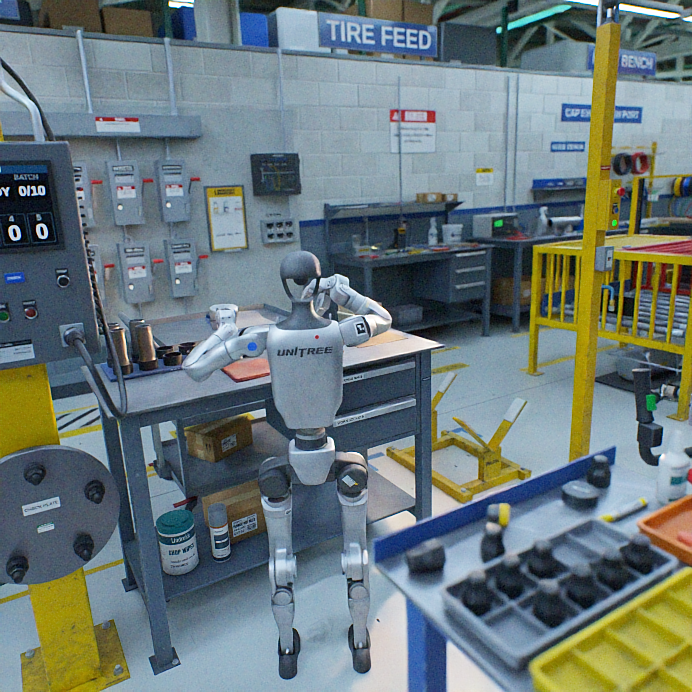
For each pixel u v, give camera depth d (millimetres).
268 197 5044
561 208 6952
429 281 5716
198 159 4680
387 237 5782
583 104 6780
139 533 1759
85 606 1777
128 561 2194
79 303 1501
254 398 1873
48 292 1460
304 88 5030
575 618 748
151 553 1792
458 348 5434
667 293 5007
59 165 1416
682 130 7826
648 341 3720
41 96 4077
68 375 4534
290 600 1798
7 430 1568
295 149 5101
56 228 1435
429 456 2307
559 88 6540
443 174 5968
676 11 6304
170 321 3035
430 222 5859
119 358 1931
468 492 2787
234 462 2926
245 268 5069
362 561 1781
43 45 4019
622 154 7050
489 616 768
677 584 815
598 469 1114
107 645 1980
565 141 6754
